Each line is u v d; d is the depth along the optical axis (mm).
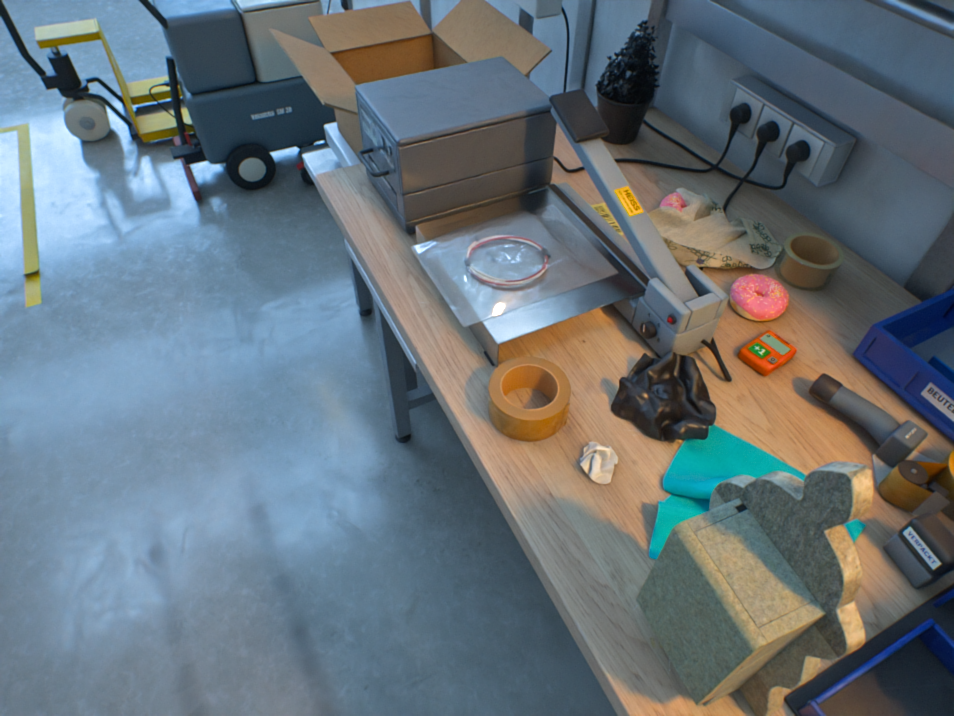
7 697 1435
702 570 520
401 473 1846
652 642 686
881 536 776
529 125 1097
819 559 486
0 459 1842
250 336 2188
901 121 961
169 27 2251
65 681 1460
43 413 1953
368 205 1198
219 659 1500
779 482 508
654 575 607
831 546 469
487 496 1803
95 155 2908
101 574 1627
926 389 876
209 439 1906
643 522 780
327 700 1448
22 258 2425
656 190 1256
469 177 1118
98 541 1685
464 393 906
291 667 1492
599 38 1636
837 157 1103
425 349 960
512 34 1515
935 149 930
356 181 1250
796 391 924
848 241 1182
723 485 579
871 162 1092
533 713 1442
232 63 2421
